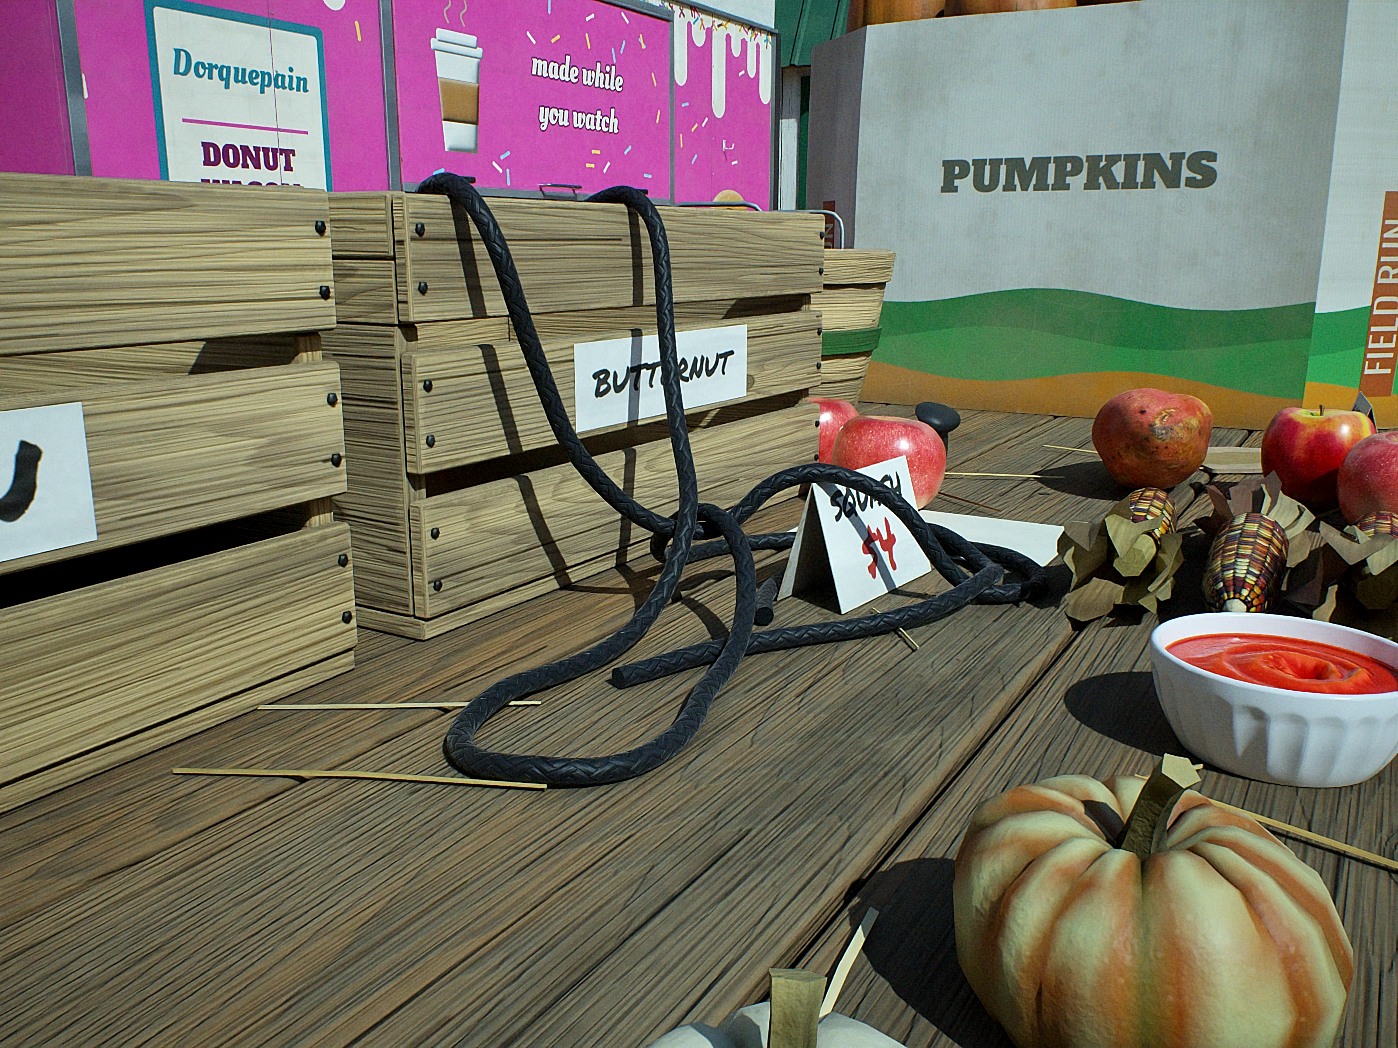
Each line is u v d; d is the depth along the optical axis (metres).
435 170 3.841
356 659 0.576
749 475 0.866
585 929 0.350
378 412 0.584
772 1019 0.190
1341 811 0.424
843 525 0.660
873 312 1.144
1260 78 1.226
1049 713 0.512
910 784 0.445
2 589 0.459
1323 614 0.618
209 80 3.113
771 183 5.865
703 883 0.376
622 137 4.712
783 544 0.786
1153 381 1.336
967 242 1.408
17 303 0.398
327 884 0.374
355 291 0.576
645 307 1.006
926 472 0.867
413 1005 0.315
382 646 0.595
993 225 1.389
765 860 0.390
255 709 0.512
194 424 0.464
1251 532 0.667
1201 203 1.275
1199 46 1.250
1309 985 0.260
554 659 0.587
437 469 0.588
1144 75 1.280
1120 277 1.330
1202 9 1.243
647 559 0.760
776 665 0.567
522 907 0.362
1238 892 0.267
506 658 0.578
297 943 0.343
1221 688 0.437
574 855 0.392
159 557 0.500
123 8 2.887
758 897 0.368
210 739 0.483
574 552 0.694
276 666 0.514
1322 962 0.263
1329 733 0.425
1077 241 1.346
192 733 0.483
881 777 0.450
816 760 0.465
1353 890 0.372
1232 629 0.513
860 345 1.129
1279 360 1.268
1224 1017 0.256
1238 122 1.243
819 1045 0.209
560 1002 0.316
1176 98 1.268
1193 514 0.891
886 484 0.705
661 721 0.503
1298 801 0.432
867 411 1.454
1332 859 0.391
